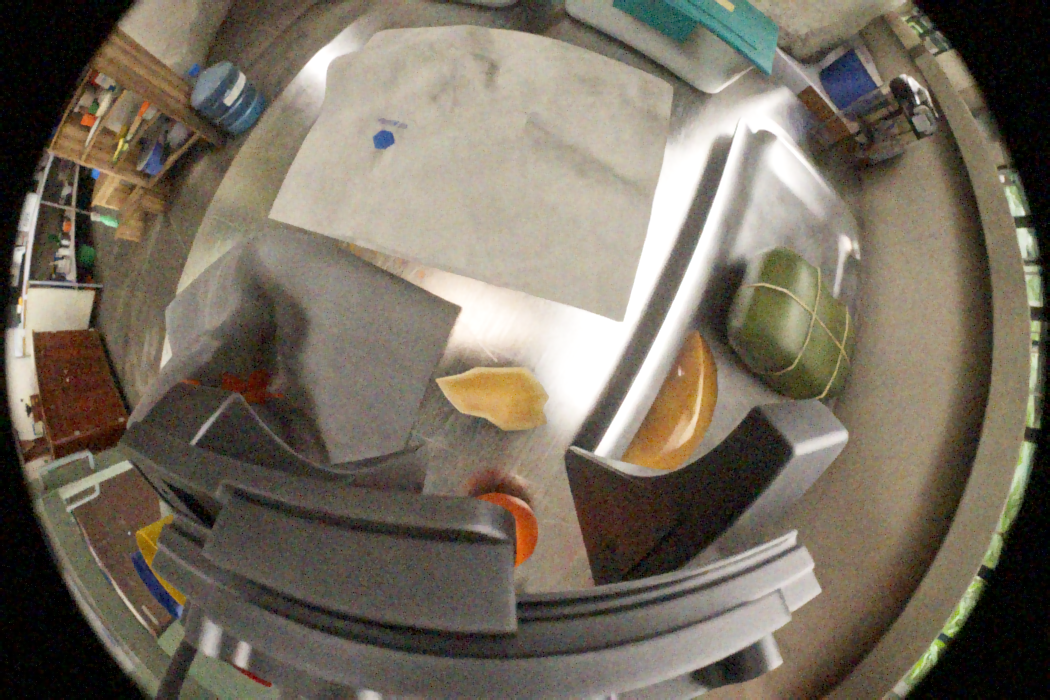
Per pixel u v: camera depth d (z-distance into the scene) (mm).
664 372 164
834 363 140
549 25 166
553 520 186
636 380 162
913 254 134
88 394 483
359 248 166
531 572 187
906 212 141
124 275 790
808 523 168
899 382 134
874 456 136
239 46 768
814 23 97
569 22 167
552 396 181
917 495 77
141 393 856
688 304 163
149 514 599
